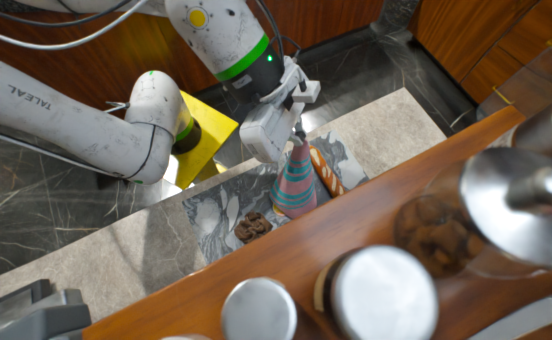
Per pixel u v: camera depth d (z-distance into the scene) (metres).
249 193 0.824
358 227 0.324
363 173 0.849
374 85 2.100
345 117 0.926
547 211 0.179
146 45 1.496
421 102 2.042
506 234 0.183
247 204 0.811
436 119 1.987
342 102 2.041
